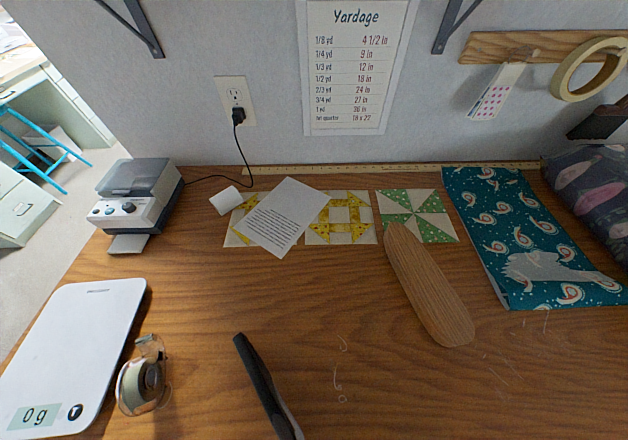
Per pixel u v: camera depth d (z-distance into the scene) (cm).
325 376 34.1
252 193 57.3
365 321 38.8
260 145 59.6
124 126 54.3
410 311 39.7
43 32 39.3
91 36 39.9
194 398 32.6
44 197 160.0
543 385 33.3
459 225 50.9
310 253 46.9
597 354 35.6
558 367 34.6
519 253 46.0
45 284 134.5
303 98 47.9
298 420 31.1
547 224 50.3
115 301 39.4
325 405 32.1
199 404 32.2
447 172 58.8
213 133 56.3
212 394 32.9
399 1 35.9
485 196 55.4
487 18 38.9
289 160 63.9
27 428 29.5
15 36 172.0
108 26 38.8
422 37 41.0
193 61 43.4
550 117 54.6
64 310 38.5
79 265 45.5
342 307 40.2
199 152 61.0
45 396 31.5
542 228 49.6
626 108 47.0
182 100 49.5
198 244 48.3
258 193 57.3
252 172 61.5
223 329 38.2
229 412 31.7
